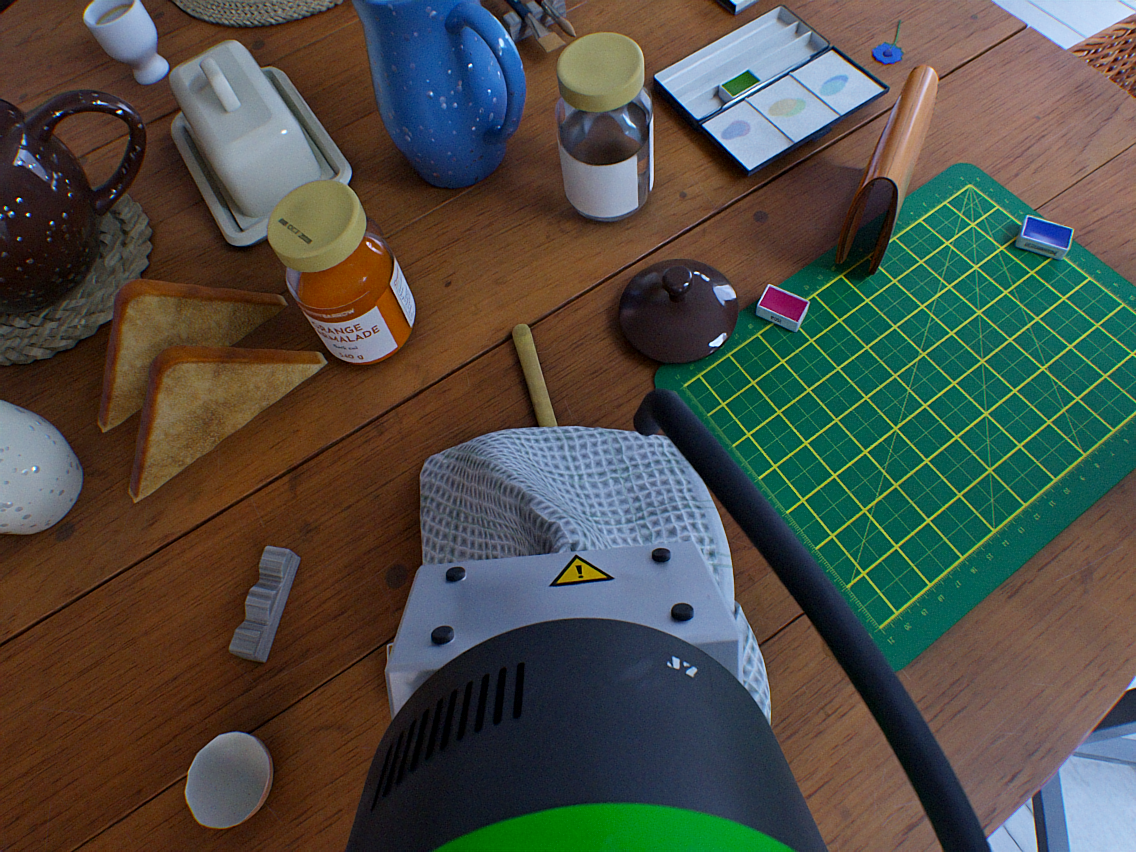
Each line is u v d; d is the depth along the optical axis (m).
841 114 0.546
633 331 0.476
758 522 0.097
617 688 0.127
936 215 0.507
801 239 0.513
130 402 0.483
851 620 0.091
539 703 0.123
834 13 0.622
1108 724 0.739
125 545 0.460
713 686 0.139
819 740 0.367
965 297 0.473
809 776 0.360
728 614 0.184
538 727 0.118
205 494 0.471
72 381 0.527
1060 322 0.457
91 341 0.543
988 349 0.454
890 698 0.088
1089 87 0.550
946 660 0.377
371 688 0.402
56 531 0.471
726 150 0.543
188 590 0.441
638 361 0.481
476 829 0.102
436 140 0.519
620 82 0.450
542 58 0.638
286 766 0.389
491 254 0.539
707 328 0.465
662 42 0.630
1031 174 0.518
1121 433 0.419
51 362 0.538
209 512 0.464
